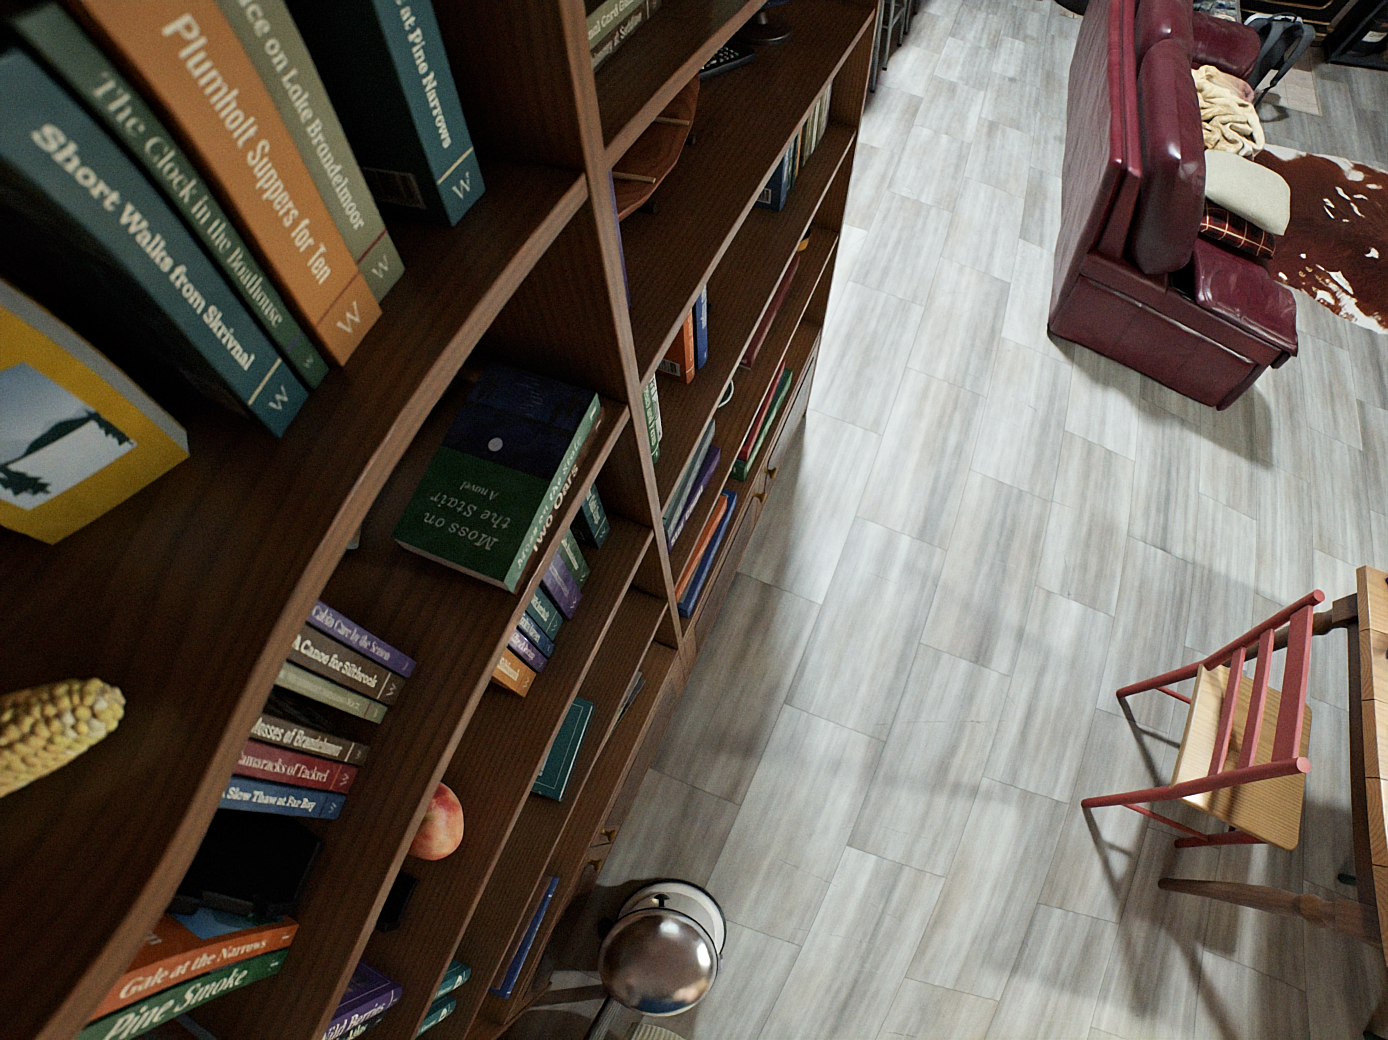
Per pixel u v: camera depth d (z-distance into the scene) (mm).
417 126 304
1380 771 1017
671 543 1166
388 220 379
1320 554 1994
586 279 487
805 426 2224
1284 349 1788
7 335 207
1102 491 2117
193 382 301
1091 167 1985
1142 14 2049
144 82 173
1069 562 2014
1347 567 1968
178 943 319
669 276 692
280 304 278
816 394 2276
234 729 256
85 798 234
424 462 604
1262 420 2248
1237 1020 1403
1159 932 1509
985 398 2270
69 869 222
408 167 335
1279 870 1555
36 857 224
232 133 206
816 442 2199
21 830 228
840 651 1917
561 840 1292
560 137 371
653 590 1133
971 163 2833
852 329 2392
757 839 1704
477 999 869
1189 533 2045
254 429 317
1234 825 1250
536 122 365
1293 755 917
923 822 1708
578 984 1529
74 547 288
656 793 1759
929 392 2279
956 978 1509
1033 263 2557
